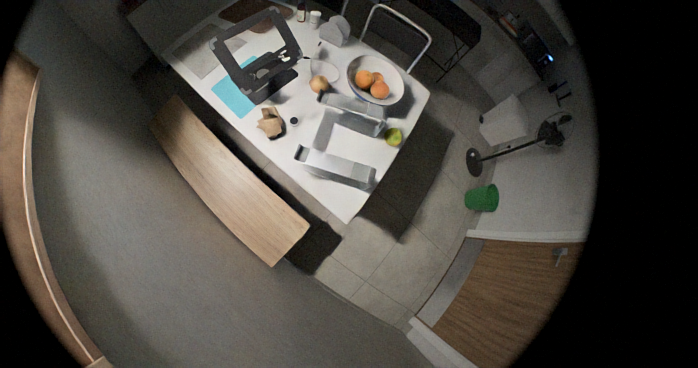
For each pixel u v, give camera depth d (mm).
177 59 773
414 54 904
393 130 607
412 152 1418
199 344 199
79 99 401
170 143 954
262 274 702
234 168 921
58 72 292
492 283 609
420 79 1636
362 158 641
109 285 159
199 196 880
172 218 541
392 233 1245
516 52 912
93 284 130
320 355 358
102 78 742
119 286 177
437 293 1017
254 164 1384
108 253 210
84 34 727
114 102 742
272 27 819
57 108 252
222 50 499
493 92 1564
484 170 1373
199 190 887
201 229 654
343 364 346
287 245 824
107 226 257
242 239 828
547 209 458
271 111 662
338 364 338
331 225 1270
